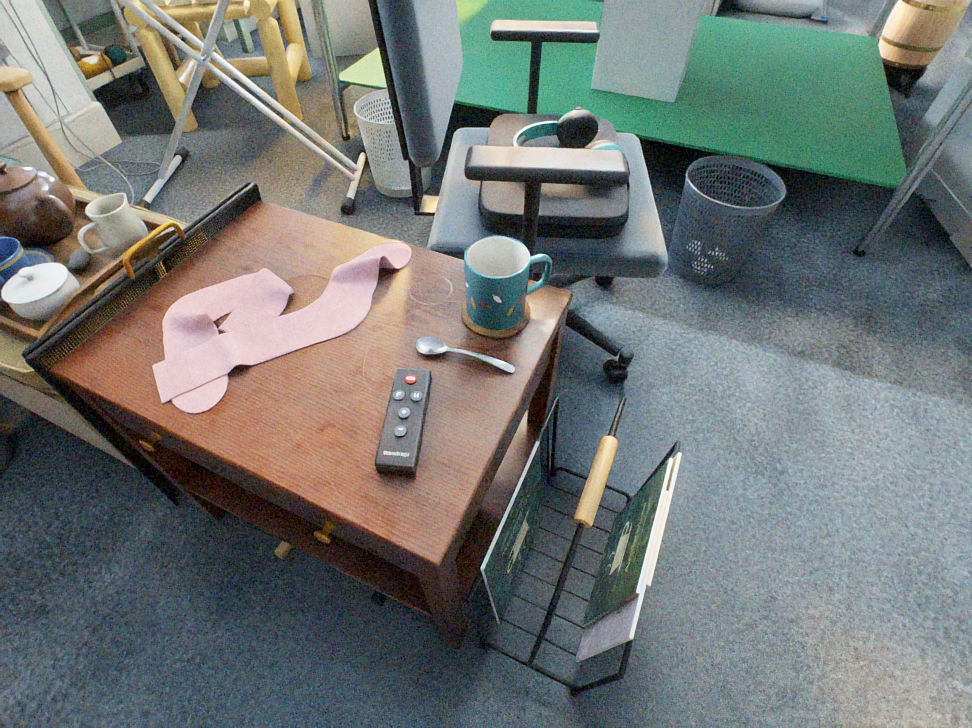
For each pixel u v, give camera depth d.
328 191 1.792
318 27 1.712
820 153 1.500
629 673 0.852
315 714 0.817
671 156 1.923
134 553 0.986
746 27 2.182
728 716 0.810
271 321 0.702
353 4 2.428
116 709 0.821
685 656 0.867
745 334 1.342
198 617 0.911
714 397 1.214
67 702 0.826
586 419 1.179
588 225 0.938
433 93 0.775
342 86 1.900
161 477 0.986
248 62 2.139
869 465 1.094
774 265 1.518
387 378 0.642
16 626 0.901
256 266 0.783
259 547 0.994
